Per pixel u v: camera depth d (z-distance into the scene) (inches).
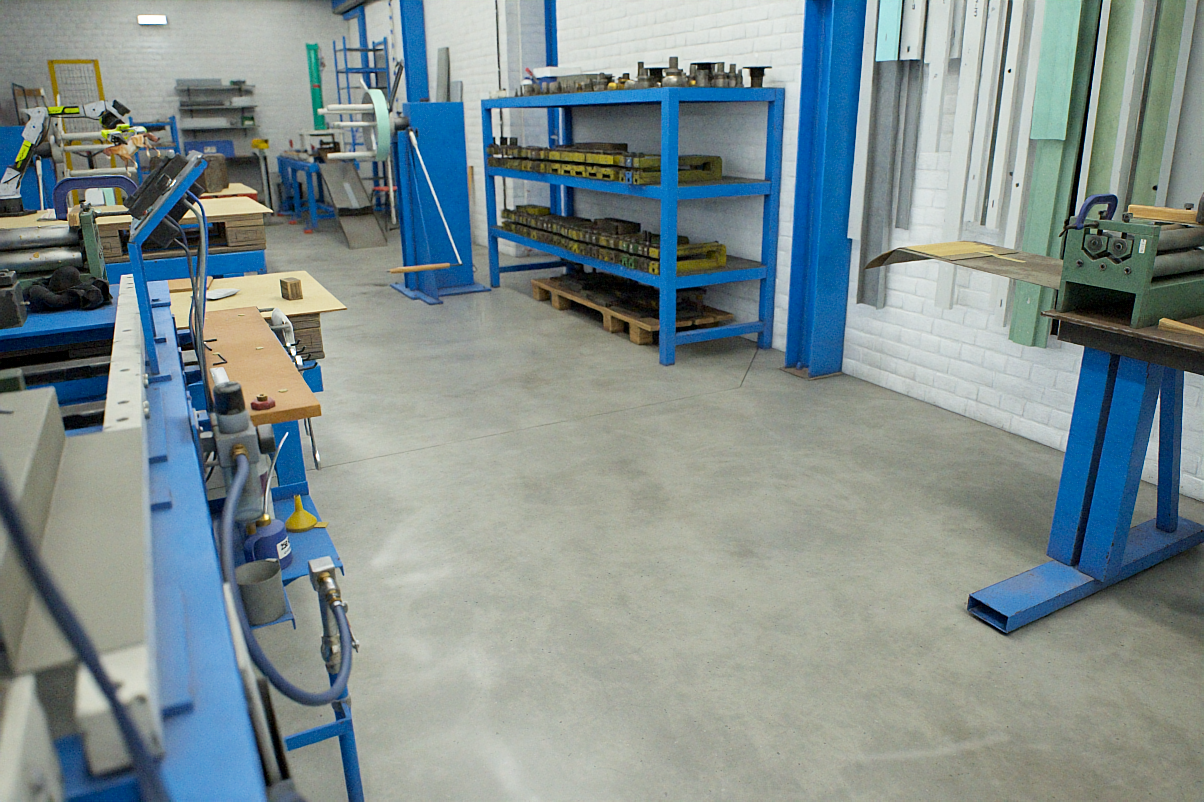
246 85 433.57
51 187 200.80
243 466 43.69
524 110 284.58
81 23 402.28
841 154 146.59
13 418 34.48
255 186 461.97
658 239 176.35
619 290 207.15
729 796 61.26
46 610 14.86
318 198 479.78
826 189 147.21
